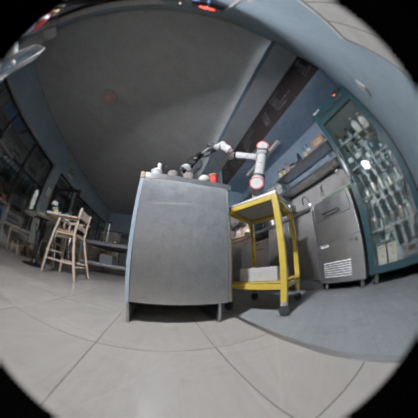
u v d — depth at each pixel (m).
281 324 0.554
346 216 0.905
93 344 0.291
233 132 3.011
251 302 1.145
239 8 0.317
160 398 0.143
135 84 2.071
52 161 2.734
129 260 0.708
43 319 0.268
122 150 3.861
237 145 3.382
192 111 2.828
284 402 0.097
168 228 0.828
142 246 0.753
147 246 0.761
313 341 0.306
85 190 5.124
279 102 1.819
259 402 0.119
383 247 0.562
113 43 1.125
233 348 0.400
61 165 3.193
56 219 1.469
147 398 0.135
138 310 0.822
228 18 0.736
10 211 1.535
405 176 0.322
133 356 0.300
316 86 1.156
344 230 0.912
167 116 2.931
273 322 0.604
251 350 0.368
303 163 1.901
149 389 0.167
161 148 3.922
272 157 2.750
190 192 0.947
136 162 4.435
